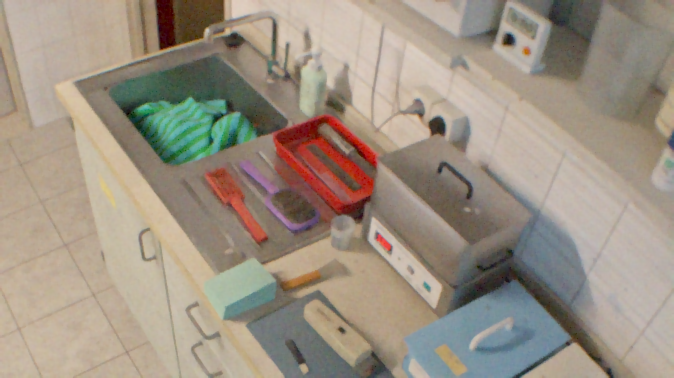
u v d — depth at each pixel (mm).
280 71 1614
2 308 2331
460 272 1138
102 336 2282
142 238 1614
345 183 1450
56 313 2329
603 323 1195
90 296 2378
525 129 1148
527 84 832
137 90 1703
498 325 1108
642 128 801
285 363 1187
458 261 1120
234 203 1388
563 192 1140
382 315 1262
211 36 1464
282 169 1478
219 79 1805
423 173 1169
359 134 1571
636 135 789
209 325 1423
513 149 1199
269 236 1356
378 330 1242
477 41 889
